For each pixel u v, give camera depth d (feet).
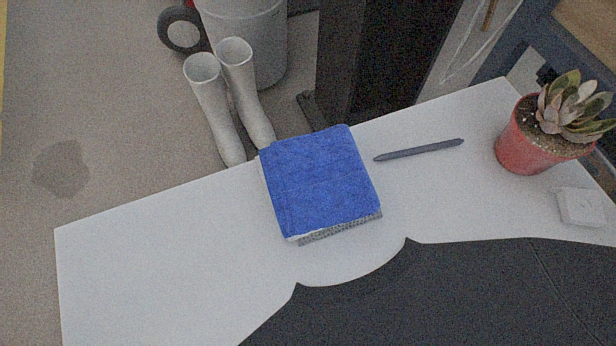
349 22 2.999
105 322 1.233
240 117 4.637
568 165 1.523
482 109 1.670
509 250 1.329
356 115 4.787
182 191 1.475
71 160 4.598
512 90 1.726
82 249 1.359
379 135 1.602
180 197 1.462
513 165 1.455
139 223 1.409
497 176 1.499
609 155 1.834
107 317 1.241
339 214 1.282
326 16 3.439
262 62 4.636
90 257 1.344
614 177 2.904
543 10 1.613
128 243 1.370
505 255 1.321
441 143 1.532
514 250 1.329
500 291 1.260
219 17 3.902
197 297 1.273
